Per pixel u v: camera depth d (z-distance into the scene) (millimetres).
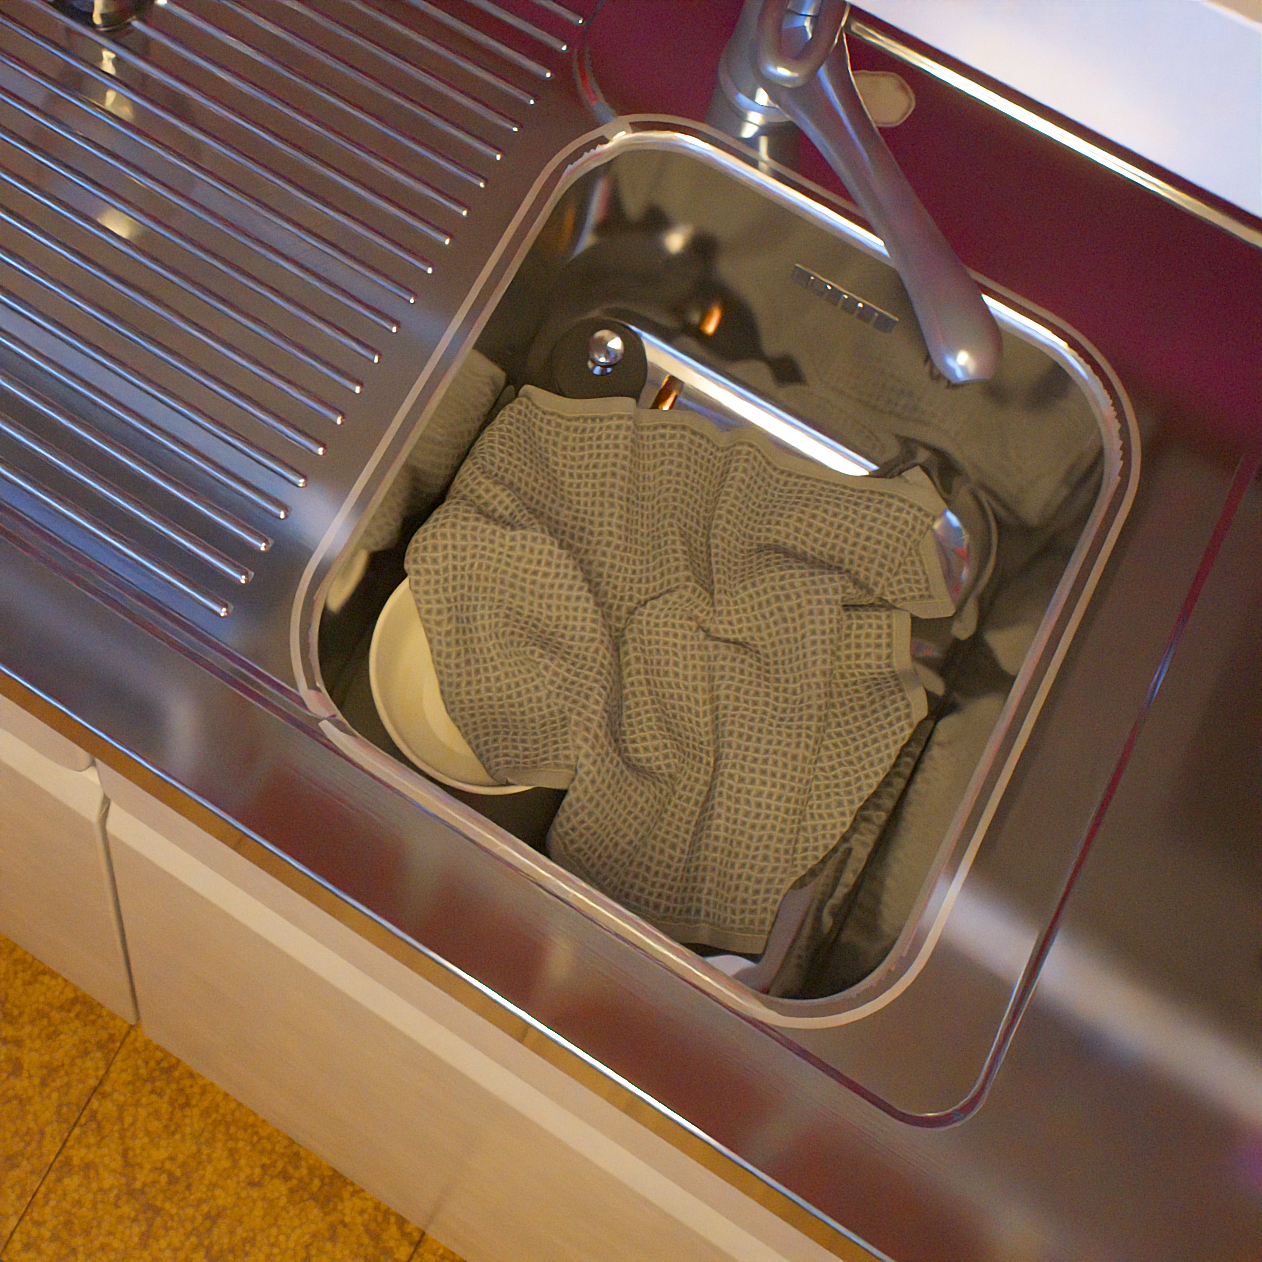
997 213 1034
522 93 1067
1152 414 993
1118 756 931
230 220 1044
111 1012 1791
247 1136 1752
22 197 1050
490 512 1089
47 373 1013
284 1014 1281
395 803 922
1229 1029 882
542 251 1077
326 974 1135
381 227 1041
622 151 1061
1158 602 958
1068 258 1025
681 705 1097
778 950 1055
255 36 1084
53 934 1559
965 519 1128
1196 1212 855
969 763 958
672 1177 1028
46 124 1065
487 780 1062
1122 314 1013
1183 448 986
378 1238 1721
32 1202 1734
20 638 953
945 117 1055
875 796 1075
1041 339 1014
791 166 1046
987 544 1116
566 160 1054
